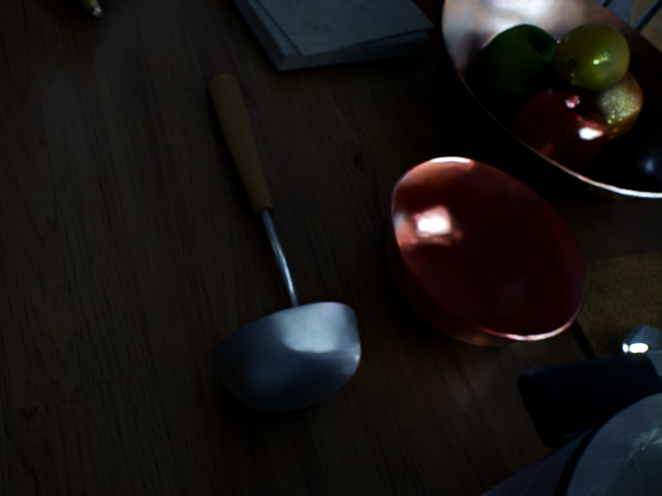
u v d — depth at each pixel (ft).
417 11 2.343
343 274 1.744
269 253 1.705
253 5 2.099
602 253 2.105
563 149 2.019
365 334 1.667
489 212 1.869
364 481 1.464
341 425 1.517
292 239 1.752
